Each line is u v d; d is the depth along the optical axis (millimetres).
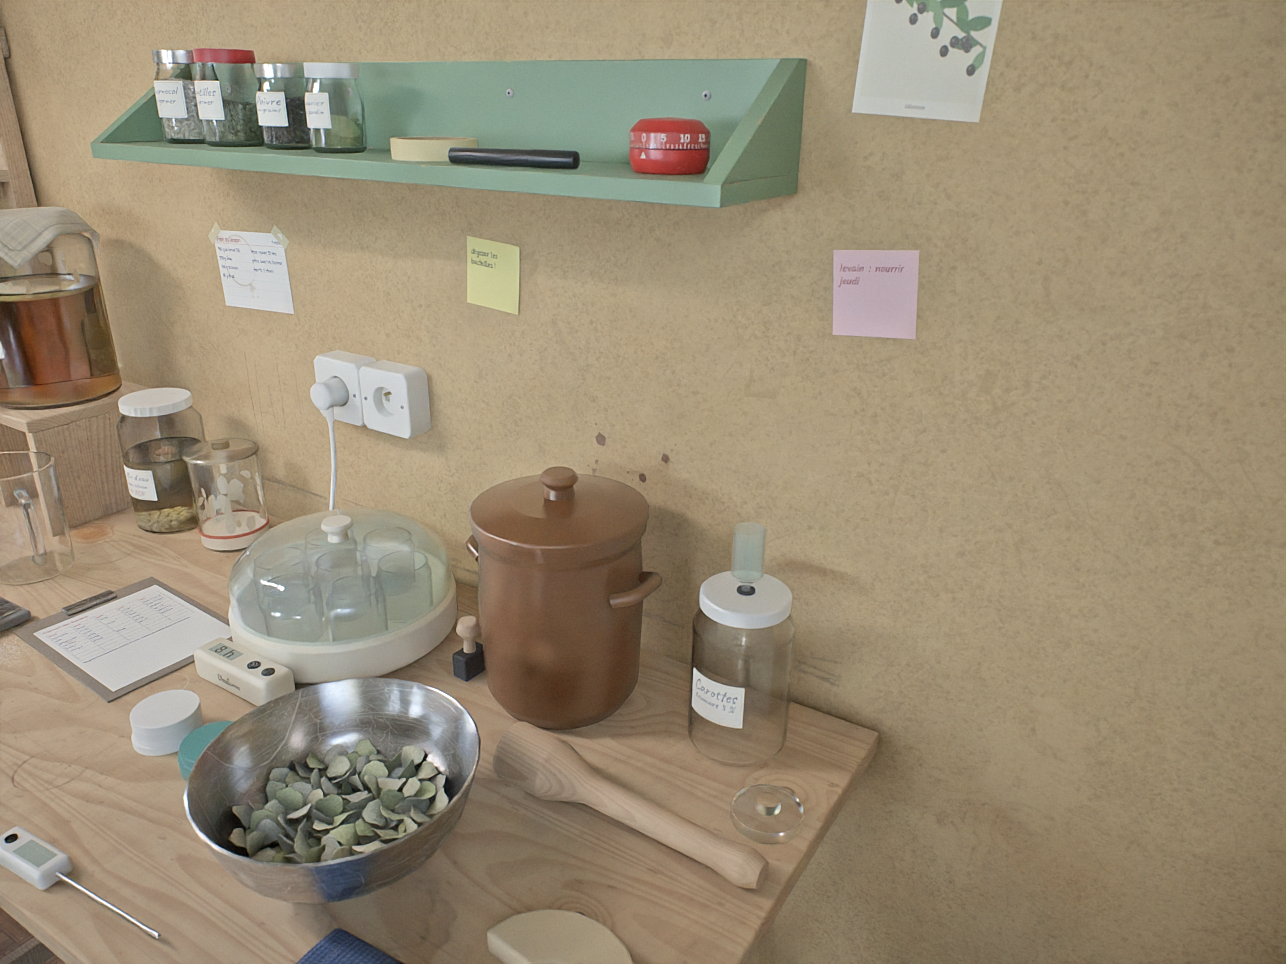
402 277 1121
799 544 942
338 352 1216
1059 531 798
